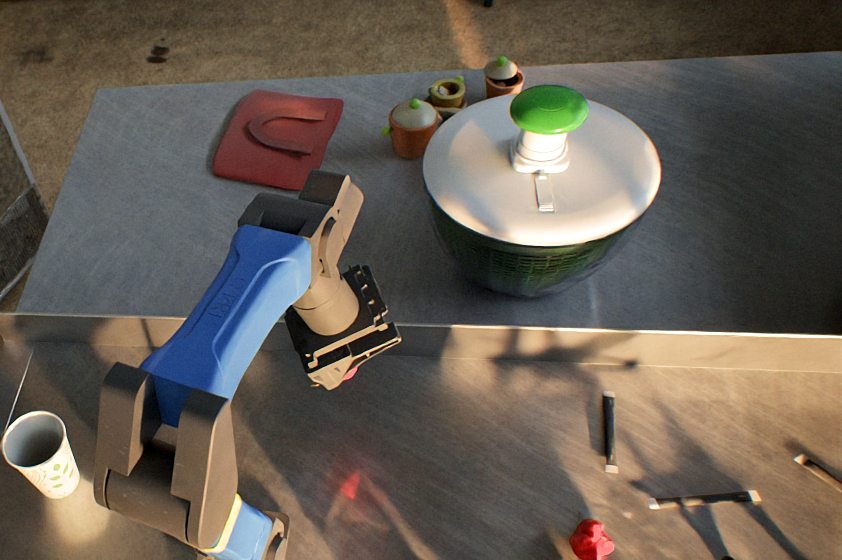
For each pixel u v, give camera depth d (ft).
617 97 4.210
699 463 2.958
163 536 3.190
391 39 9.683
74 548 3.232
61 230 4.408
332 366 2.694
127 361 3.763
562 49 8.968
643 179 3.076
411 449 3.214
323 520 3.103
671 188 3.770
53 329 3.824
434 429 3.248
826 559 2.680
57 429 3.293
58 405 3.684
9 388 3.795
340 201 2.488
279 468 3.275
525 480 3.046
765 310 3.288
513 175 3.213
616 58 8.706
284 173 4.300
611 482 2.978
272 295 2.073
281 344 3.582
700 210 3.660
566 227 3.010
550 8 9.460
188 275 4.022
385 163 4.241
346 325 2.642
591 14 9.246
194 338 1.930
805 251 3.422
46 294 4.131
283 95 4.695
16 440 3.273
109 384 1.854
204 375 1.841
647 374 3.215
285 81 4.837
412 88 4.572
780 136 3.836
